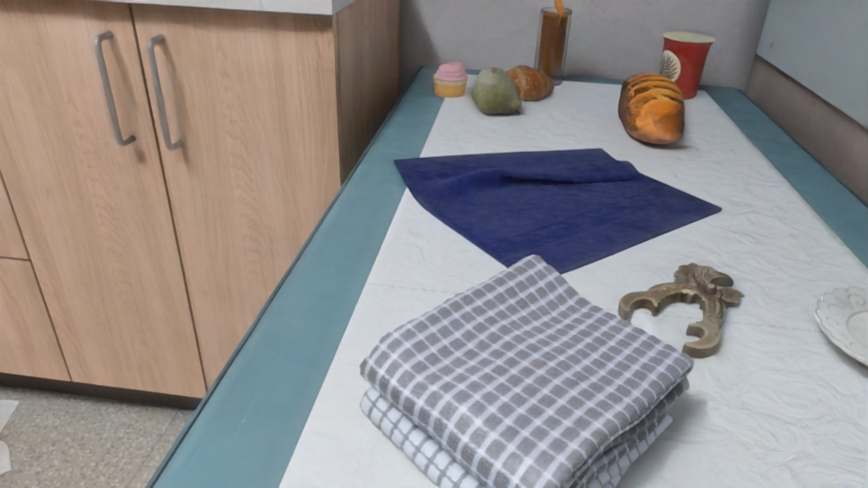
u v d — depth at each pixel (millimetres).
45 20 894
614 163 796
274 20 849
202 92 916
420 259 600
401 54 1345
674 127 861
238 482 369
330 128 916
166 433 1289
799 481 383
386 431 379
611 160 833
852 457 401
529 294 433
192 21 866
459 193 718
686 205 721
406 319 515
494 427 326
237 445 393
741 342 503
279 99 905
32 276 1141
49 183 1034
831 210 732
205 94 917
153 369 1218
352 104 978
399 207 698
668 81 993
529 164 815
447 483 345
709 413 432
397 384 358
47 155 1007
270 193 985
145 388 1248
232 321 1128
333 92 888
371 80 1094
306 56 868
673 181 791
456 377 357
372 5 1047
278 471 376
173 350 1185
